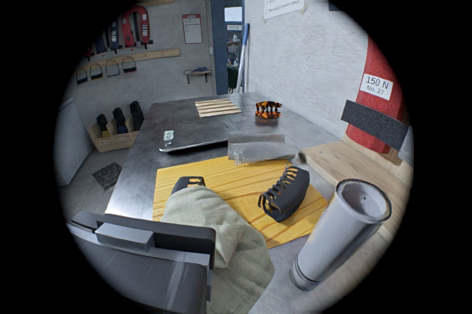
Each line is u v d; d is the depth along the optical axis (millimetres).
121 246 54
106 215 64
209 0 1546
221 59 1845
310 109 550
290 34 551
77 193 1442
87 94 1834
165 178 322
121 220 62
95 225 62
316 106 519
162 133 463
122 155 2032
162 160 380
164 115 646
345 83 395
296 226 227
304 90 558
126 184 311
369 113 255
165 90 2152
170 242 60
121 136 2051
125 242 53
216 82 1978
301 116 604
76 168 1694
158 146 436
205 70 2007
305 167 345
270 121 563
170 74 2061
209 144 438
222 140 423
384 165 303
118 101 2026
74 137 1733
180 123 522
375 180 275
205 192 248
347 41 351
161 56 1892
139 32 1677
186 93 2262
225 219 220
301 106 593
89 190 1487
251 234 199
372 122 253
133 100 2086
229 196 279
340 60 390
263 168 342
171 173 335
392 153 281
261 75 842
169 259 53
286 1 508
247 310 145
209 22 1744
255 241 198
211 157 385
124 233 56
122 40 1659
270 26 656
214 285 166
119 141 2078
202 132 461
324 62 444
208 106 715
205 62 2110
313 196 273
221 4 1515
